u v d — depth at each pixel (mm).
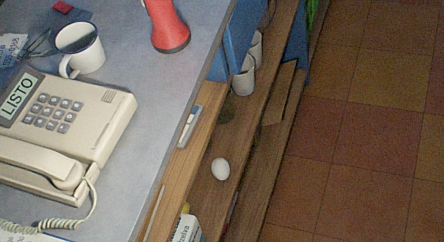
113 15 1034
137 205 798
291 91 1909
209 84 1143
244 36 1130
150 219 976
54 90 899
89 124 847
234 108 1494
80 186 794
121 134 863
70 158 842
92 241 777
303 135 1906
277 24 1642
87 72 955
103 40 1001
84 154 818
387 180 1760
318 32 2041
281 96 1727
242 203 1699
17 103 887
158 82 923
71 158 840
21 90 897
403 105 1908
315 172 1818
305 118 1944
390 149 1821
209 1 1013
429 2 2154
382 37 2093
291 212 1752
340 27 2156
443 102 1889
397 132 1852
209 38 961
